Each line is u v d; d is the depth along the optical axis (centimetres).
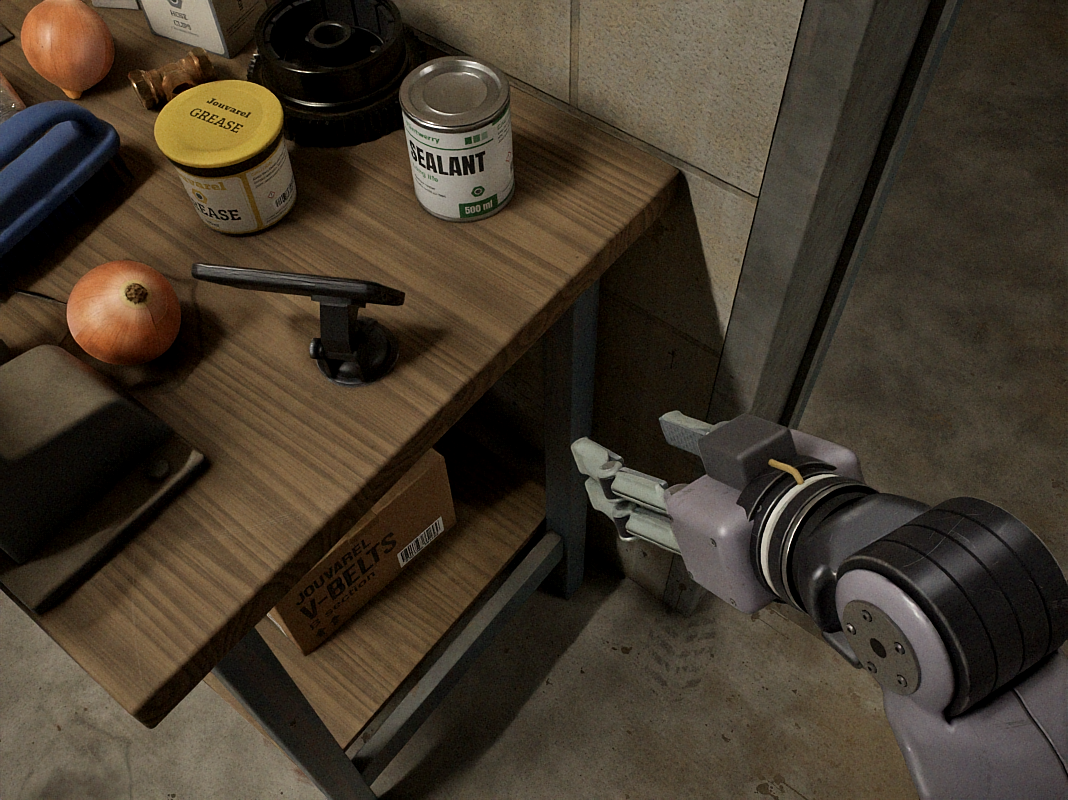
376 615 132.7
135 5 100.5
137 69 90.4
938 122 222.2
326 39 90.3
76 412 62.1
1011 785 35.0
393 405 72.8
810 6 67.8
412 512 126.9
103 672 61.8
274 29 89.2
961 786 35.8
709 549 44.4
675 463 124.7
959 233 203.0
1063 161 214.4
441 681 129.4
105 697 152.0
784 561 41.3
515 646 155.3
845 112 72.6
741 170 82.6
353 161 87.7
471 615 158.3
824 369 184.3
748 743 146.2
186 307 78.5
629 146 88.1
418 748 146.7
